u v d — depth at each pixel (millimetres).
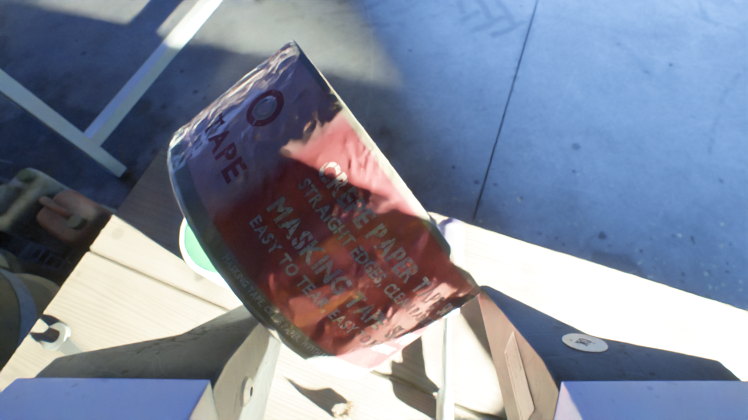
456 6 1878
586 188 1396
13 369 404
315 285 97
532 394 85
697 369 77
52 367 77
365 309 102
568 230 1329
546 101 1584
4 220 1057
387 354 123
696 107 1526
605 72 1634
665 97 1557
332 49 1797
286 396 376
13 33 2018
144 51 1882
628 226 1322
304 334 100
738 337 374
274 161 96
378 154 93
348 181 93
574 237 1317
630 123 1510
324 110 96
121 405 66
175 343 87
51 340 415
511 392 99
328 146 94
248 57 1811
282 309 97
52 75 1850
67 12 2068
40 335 418
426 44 1772
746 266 1236
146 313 422
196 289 431
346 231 94
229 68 1786
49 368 77
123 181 1540
